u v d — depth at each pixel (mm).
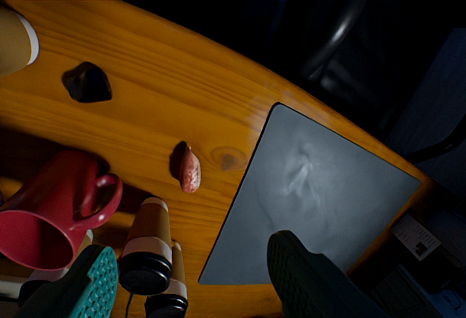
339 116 267
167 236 219
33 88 165
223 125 235
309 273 63
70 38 155
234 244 347
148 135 220
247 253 371
